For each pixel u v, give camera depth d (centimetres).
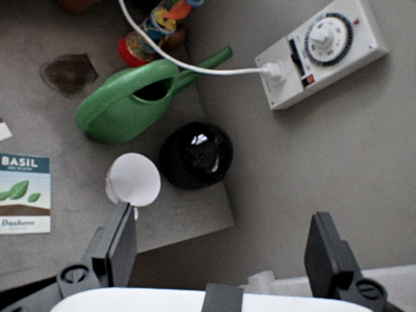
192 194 71.5
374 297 12.7
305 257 17.8
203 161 61.2
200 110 80.4
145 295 10.5
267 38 69.0
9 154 52.9
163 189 67.7
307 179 64.6
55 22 64.9
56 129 58.7
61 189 56.2
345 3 52.8
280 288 68.5
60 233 54.0
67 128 60.0
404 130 52.1
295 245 67.5
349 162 58.6
